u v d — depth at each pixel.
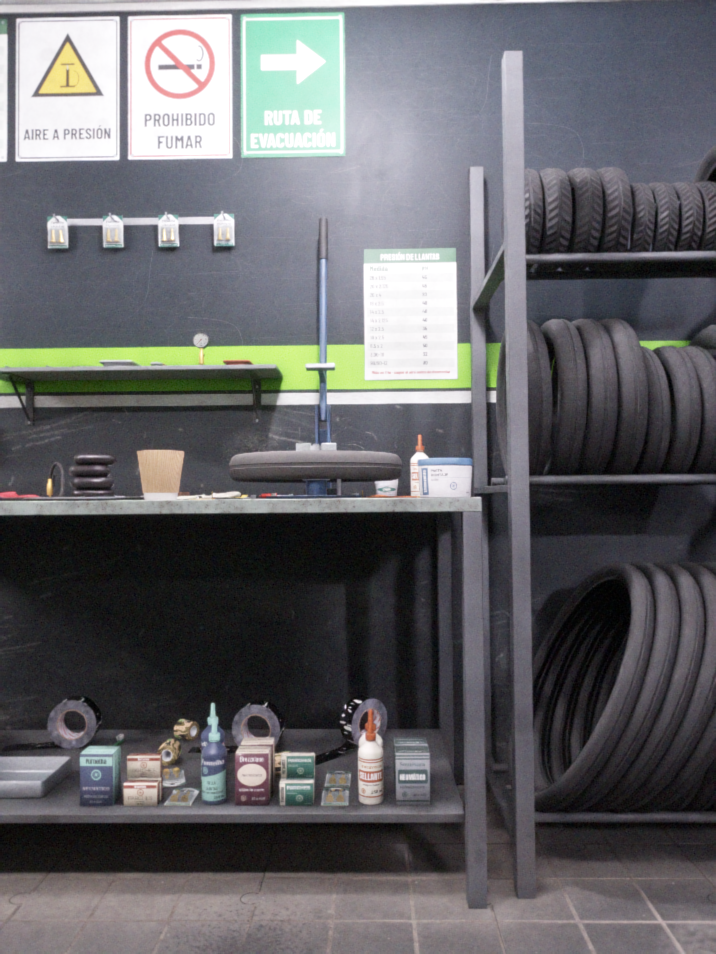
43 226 2.270
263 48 2.272
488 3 2.260
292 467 1.603
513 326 1.611
